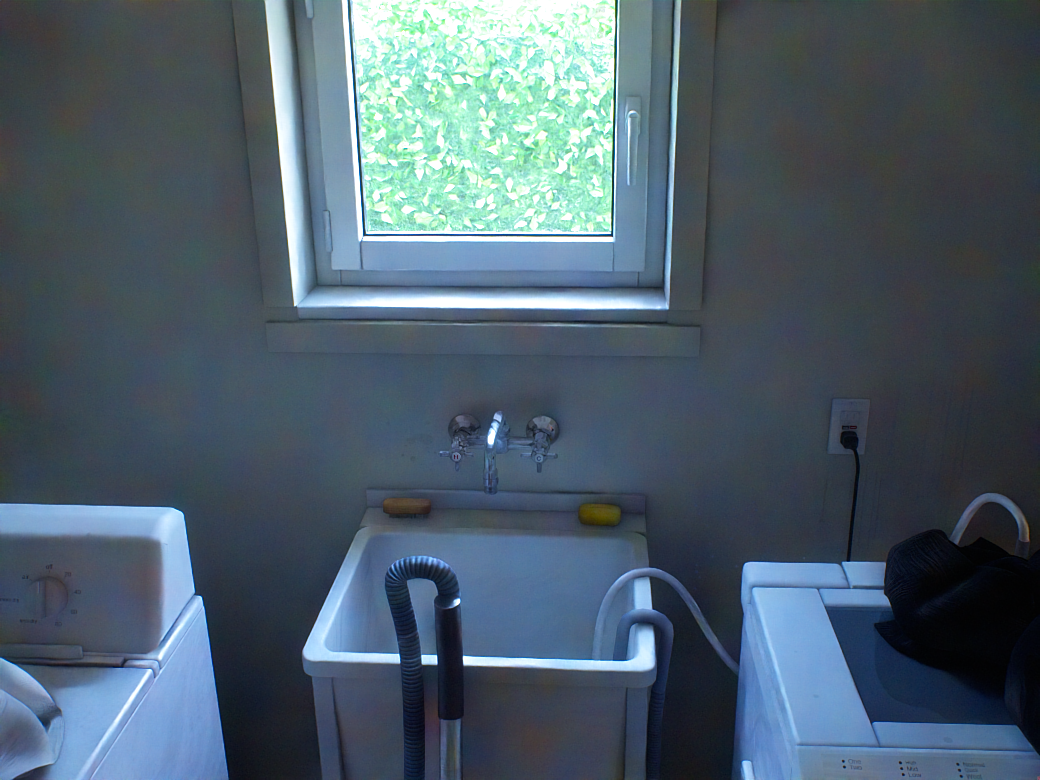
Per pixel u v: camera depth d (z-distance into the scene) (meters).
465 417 2.013
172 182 1.895
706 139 1.785
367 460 2.070
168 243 1.938
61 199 1.922
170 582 1.545
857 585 1.666
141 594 1.513
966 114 1.753
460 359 1.978
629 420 1.998
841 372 1.932
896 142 1.777
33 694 1.338
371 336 1.960
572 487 2.058
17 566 1.527
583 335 1.928
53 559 1.523
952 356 1.905
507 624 2.040
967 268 1.846
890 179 1.800
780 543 2.069
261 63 1.794
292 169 1.923
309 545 2.150
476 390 1.999
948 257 1.841
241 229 1.918
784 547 2.071
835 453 1.985
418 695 1.577
